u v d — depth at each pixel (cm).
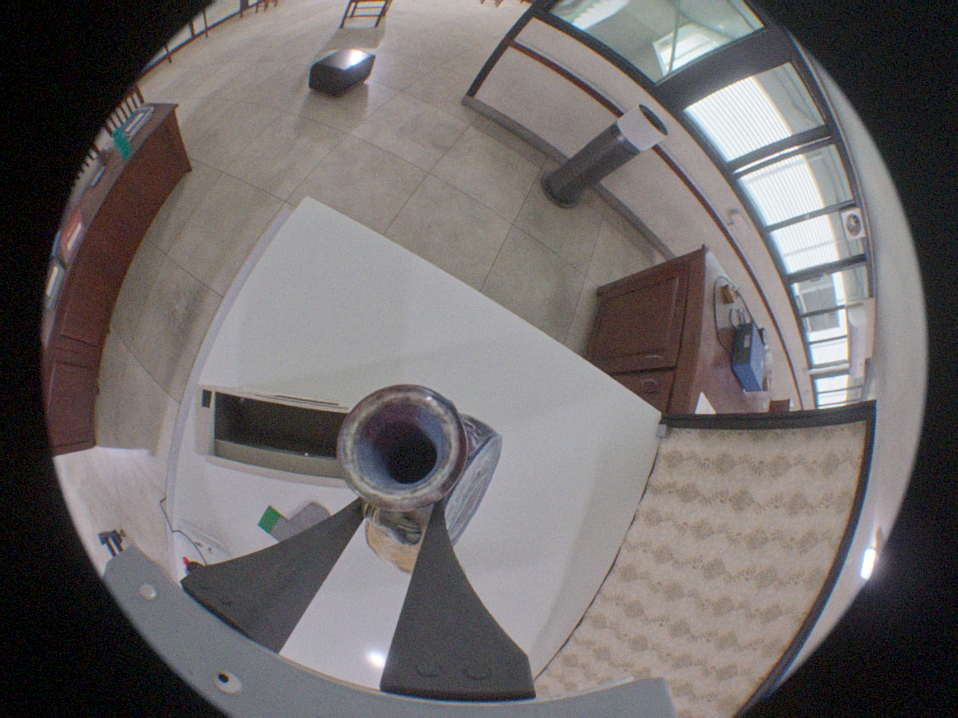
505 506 73.0
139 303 89.0
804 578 20.1
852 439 27.3
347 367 62.6
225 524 45.4
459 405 71.3
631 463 91.2
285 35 119.0
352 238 65.3
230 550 44.2
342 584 54.7
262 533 49.4
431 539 9.3
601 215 222.5
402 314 68.4
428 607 5.6
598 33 340.5
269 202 130.6
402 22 174.4
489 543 70.2
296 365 58.2
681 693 22.2
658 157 165.2
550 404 80.8
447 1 206.3
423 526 14.6
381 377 65.2
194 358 109.0
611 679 48.9
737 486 63.4
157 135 40.3
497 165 189.4
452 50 191.0
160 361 97.5
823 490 32.3
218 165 113.6
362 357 64.1
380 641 54.4
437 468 11.8
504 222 185.7
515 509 73.9
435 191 169.9
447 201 172.2
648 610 62.1
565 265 200.4
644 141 129.8
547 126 183.7
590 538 82.4
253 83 116.1
